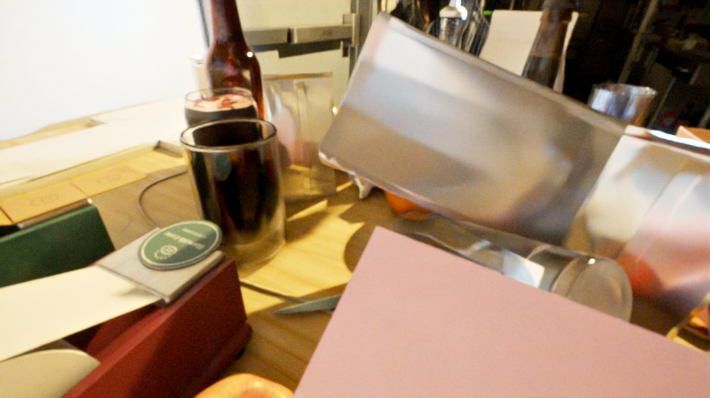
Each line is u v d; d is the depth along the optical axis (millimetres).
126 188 438
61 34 636
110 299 163
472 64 261
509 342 65
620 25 6270
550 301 66
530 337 64
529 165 271
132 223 369
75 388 136
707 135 399
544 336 64
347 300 79
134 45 752
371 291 78
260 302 275
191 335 187
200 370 201
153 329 161
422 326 71
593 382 58
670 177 202
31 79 615
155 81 815
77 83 678
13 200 250
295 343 243
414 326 72
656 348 58
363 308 77
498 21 450
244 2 1104
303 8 1364
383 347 72
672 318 208
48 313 144
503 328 66
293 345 241
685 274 197
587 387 58
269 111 357
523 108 263
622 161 221
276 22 1253
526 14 405
